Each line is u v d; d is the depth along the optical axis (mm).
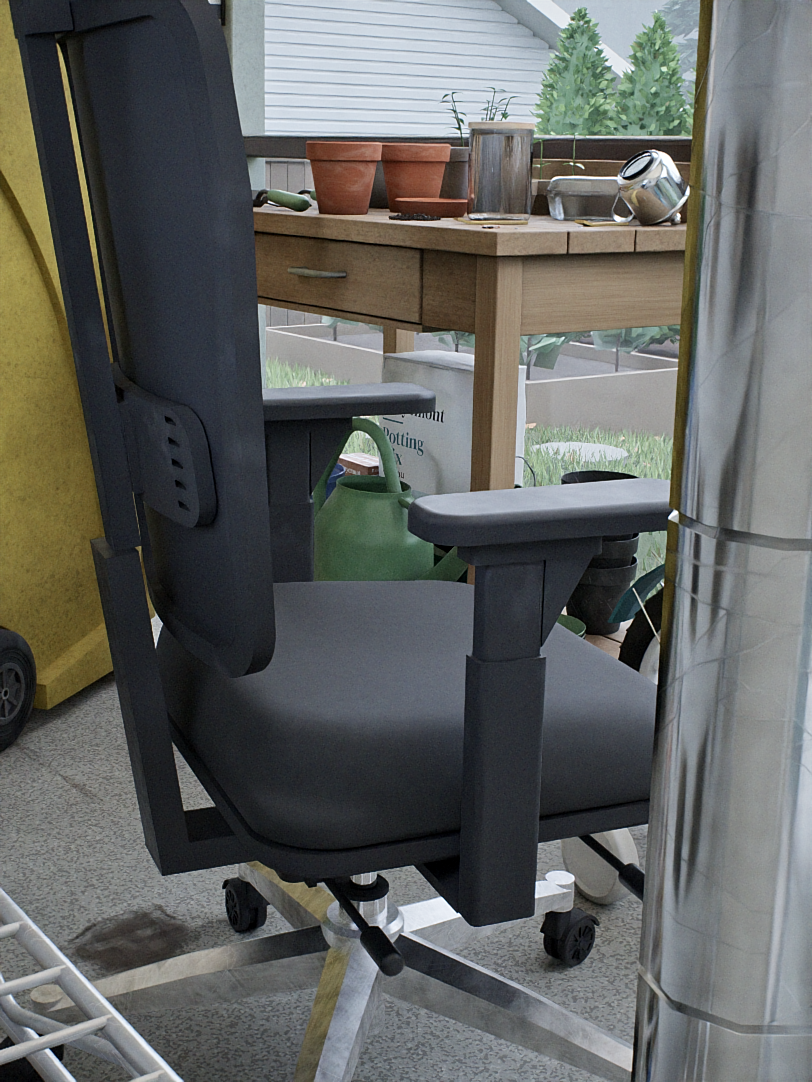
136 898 1948
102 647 2650
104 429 1296
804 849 146
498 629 1174
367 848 1236
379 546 2339
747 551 141
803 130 130
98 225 1355
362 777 1224
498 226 2004
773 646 141
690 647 147
